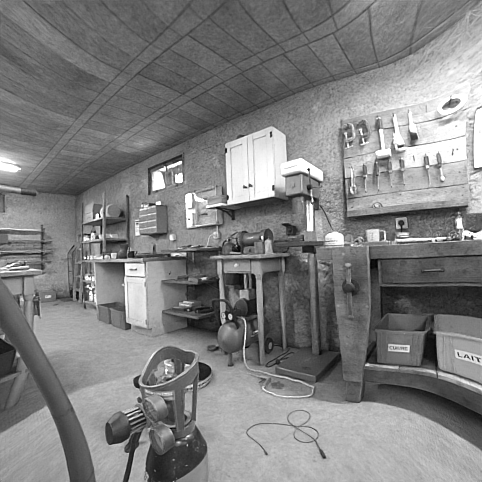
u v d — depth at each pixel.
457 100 1.514
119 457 1.010
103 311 3.396
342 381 1.638
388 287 1.859
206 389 1.639
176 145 3.394
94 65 1.722
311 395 1.494
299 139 2.311
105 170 4.182
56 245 5.266
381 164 1.848
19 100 2.144
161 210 3.420
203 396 1.548
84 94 2.038
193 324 3.147
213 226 2.955
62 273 5.336
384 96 1.851
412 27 1.572
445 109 1.562
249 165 2.339
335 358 1.947
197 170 3.134
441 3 1.521
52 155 3.240
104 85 1.959
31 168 3.633
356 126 1.956
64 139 2.831
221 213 2.843
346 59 1.793
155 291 2.837
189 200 3.089
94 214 4.212
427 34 1.640
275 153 2.219
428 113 1.619
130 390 1.578
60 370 1.789
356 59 1.782
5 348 1.616
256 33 1.551
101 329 3.040
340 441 1.033
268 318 2.493
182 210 3.299
